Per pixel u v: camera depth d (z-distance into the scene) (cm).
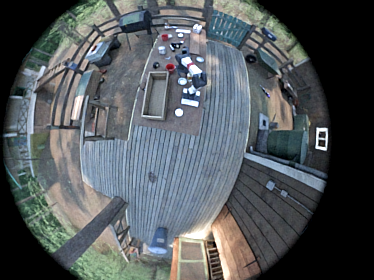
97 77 166.7
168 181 186.9
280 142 82.9
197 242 177.1
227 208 157.6
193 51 88.3
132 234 220.2
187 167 180.7
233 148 167.8
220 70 156.4
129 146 190.1
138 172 192.5
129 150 190.8
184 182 183.7
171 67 92.5
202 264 86.7
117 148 193.9
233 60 147.5
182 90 96.9
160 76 88.4
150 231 208.0
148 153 186.8
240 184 150.4
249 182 125.3
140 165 190.6
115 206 170.2
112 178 202.6
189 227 193.2
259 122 152.0
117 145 193.3
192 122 98.6
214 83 161.7
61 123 141.9
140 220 206.3
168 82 86.6
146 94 84.9
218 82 160.3
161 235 168.9
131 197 200.8
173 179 185.5
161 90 96.2
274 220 34.2
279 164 66.2
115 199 192.2
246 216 93.0
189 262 99.1
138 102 103.1
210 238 190.5
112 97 186.7
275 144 95.4
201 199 182.7
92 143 202.2
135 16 66.6
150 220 202.6
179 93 97.6
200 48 88.1
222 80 158.6
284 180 49.5
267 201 66.0
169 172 185.2
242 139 163.9
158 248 123.4
